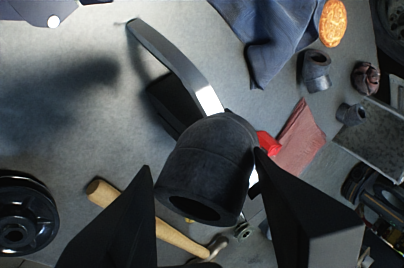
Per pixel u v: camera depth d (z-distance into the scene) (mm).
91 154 345
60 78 280
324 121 623
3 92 249
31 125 283
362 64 582
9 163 285
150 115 367
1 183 272
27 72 255
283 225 108
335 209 90
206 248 571
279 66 388
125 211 113
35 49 249
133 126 360
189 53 354
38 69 261
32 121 282
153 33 265
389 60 2658
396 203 4386
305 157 635
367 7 522
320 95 564
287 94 500
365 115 603
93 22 271
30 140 290
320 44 487
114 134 350
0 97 249
